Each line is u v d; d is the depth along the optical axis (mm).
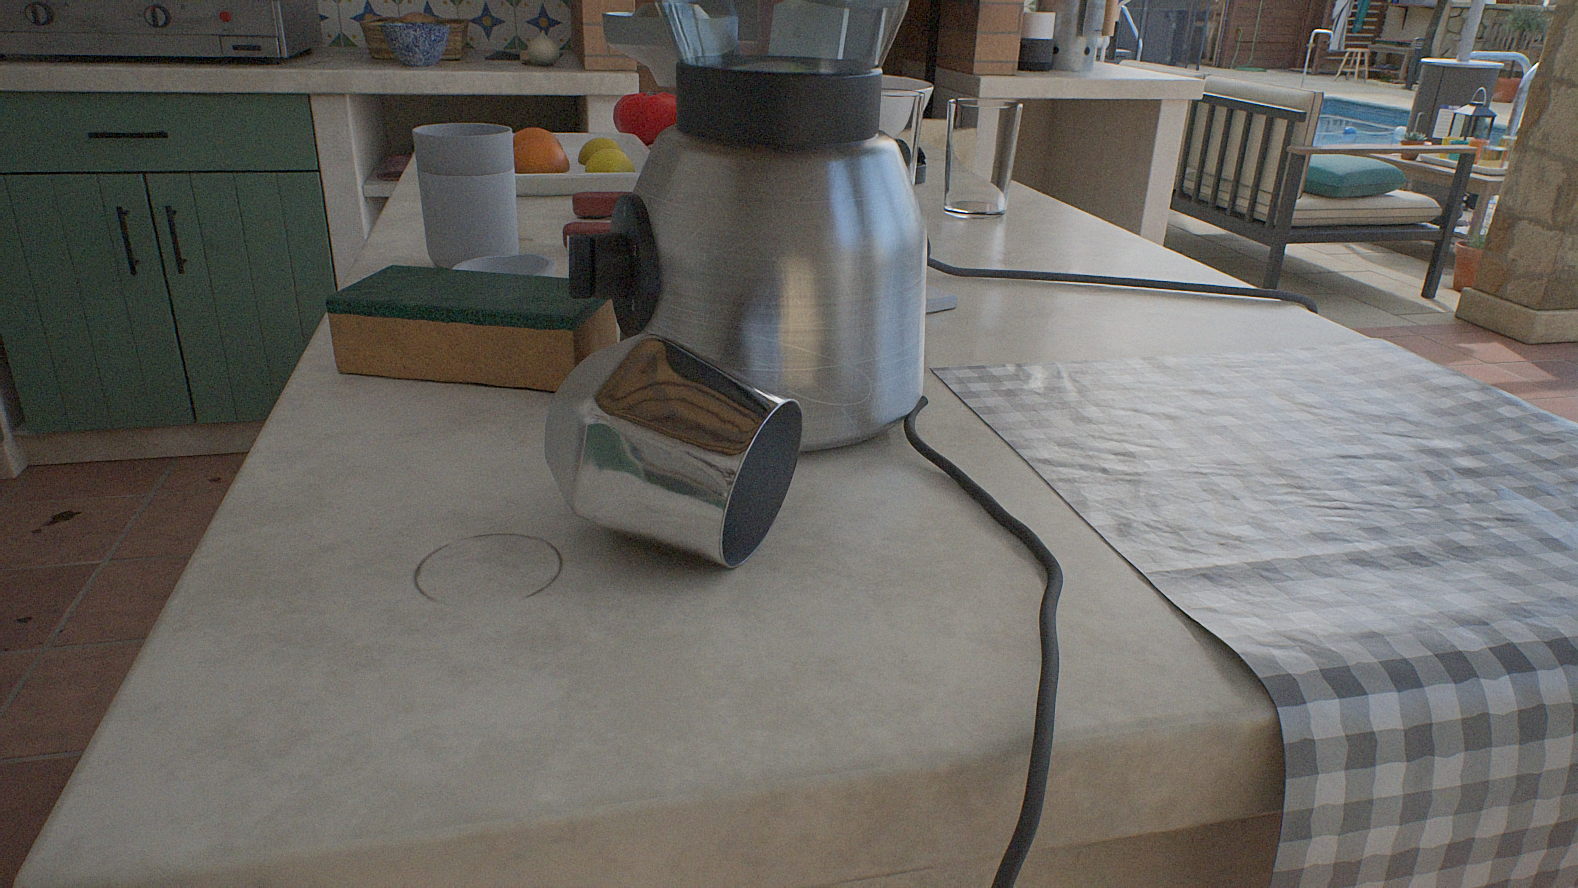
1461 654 383
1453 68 5829
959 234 1007
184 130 2291
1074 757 344
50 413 2461
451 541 445
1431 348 3726
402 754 325
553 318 582
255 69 2256
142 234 2354
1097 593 423
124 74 2203
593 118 2477
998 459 538
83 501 2393
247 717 339
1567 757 382
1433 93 5933
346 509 468
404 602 402
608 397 400
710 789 317
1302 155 3936
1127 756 349
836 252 491
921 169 1235
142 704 343
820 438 521
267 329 2495
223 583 410
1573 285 3756
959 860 352
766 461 460
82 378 2446
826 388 512
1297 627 395
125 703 343
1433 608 411
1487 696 375
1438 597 420
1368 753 362
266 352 2516
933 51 2868
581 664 370
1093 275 850
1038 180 3459
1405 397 632
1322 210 4139
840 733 340
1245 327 760
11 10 2174
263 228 2406
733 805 319
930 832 343
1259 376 661
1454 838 379
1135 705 358
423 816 302
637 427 395
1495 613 407
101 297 2387
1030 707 355
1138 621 405
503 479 500
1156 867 422
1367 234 4149
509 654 374
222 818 299
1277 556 452
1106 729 347
